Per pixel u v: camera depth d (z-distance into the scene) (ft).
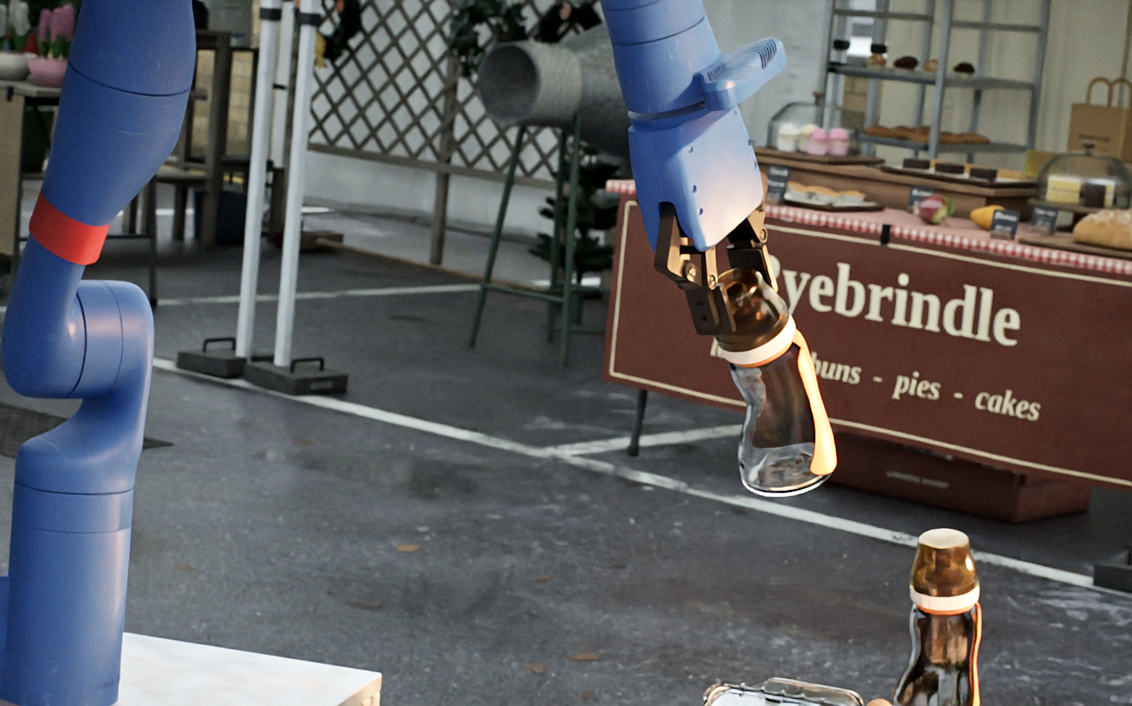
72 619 7.478
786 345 7.165
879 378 24.415
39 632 7.481
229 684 7.915
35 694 7.503
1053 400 23.377
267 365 28.305
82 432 7.516
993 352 23.712
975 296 23.799
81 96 7.118
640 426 26.337
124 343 7.423
